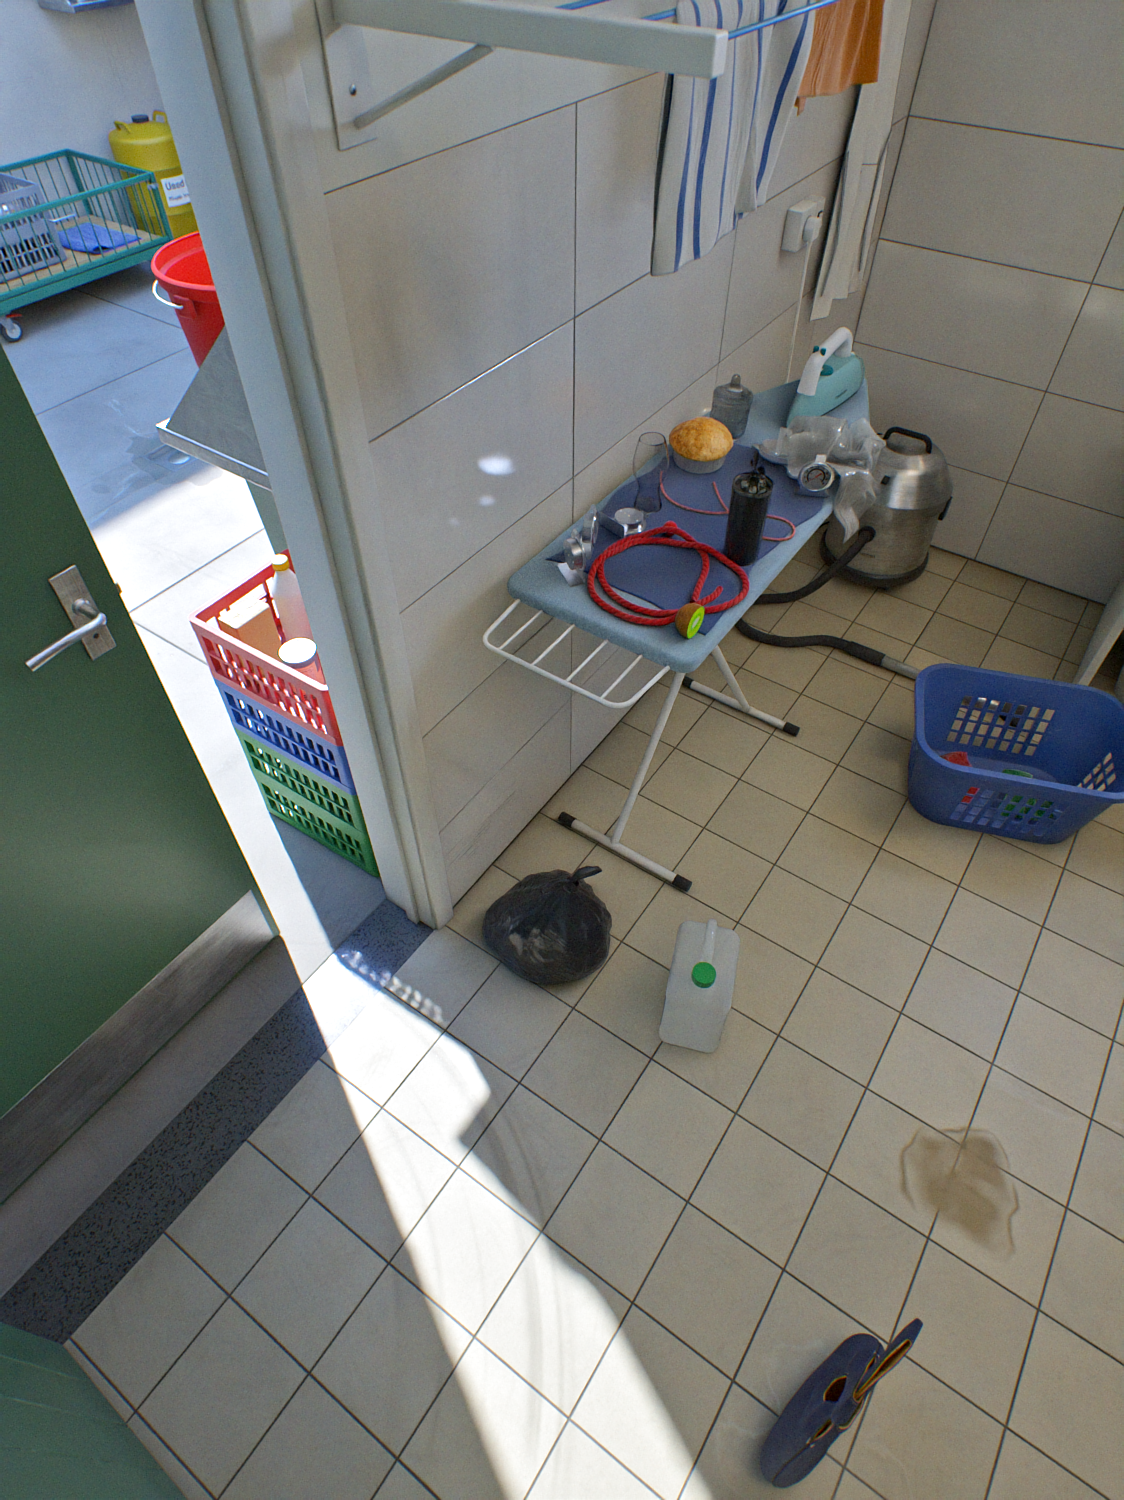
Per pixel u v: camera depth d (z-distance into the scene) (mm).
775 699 2571
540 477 1596
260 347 1093
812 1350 1509
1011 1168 1708
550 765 2217
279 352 1064
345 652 1434
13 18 4187
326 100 926
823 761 2411
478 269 1228
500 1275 1583
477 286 1241
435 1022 1904
